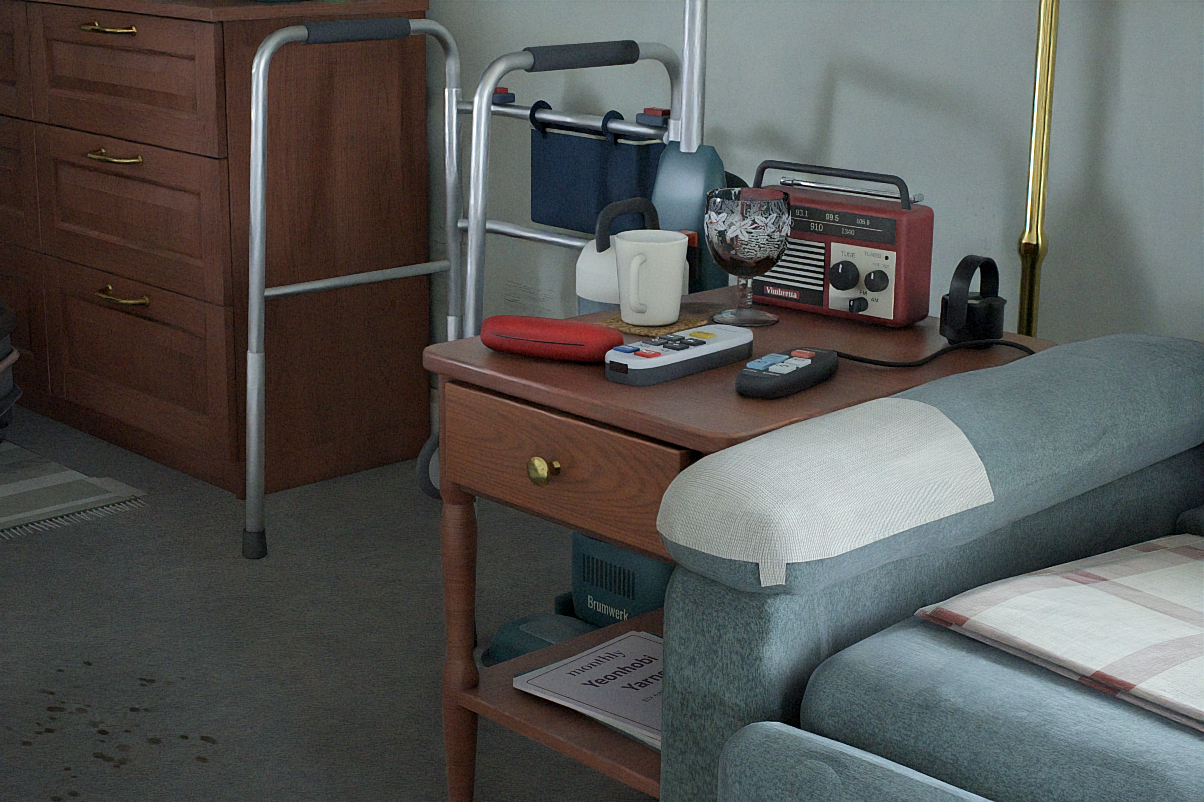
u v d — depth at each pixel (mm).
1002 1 2725
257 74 3062
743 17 3071
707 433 1814
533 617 2751
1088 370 1855
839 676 1533
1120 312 2673
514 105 3284
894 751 1480
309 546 3294
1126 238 2647
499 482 2041
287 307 3511
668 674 1643
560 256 3473
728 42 3102
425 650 2867
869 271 2212
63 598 3051
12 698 2687
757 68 3068
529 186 3501
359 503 3517
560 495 1974
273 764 2501
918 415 1698
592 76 3337
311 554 3256
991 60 2754
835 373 2025
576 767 2502
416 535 3354
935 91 2832
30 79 3779
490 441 2040
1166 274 2613
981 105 2779
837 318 2271
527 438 1996
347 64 3498
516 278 3569
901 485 1619
